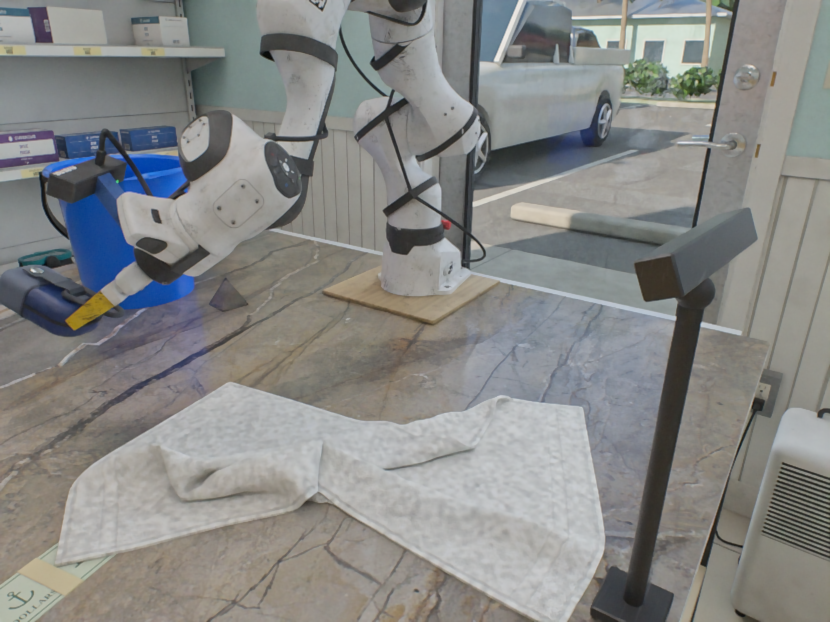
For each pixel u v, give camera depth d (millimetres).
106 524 659
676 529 667
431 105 1119
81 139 2115
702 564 1268
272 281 1379
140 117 2457
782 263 1502
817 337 1505
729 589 1504
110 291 726
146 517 670
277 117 2371
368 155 2171
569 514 682
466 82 1942
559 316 1211
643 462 777
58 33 1976
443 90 1125
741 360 1042
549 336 1124
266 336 1110
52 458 771
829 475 1210
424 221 1237
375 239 2272
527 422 852
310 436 815
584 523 669
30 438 810
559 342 1100
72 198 676
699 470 763
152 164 1334
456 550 630
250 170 685
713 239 419
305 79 838
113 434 821
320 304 1255
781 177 1450
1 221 2143
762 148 1444
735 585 1412
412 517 664
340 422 847
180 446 791
